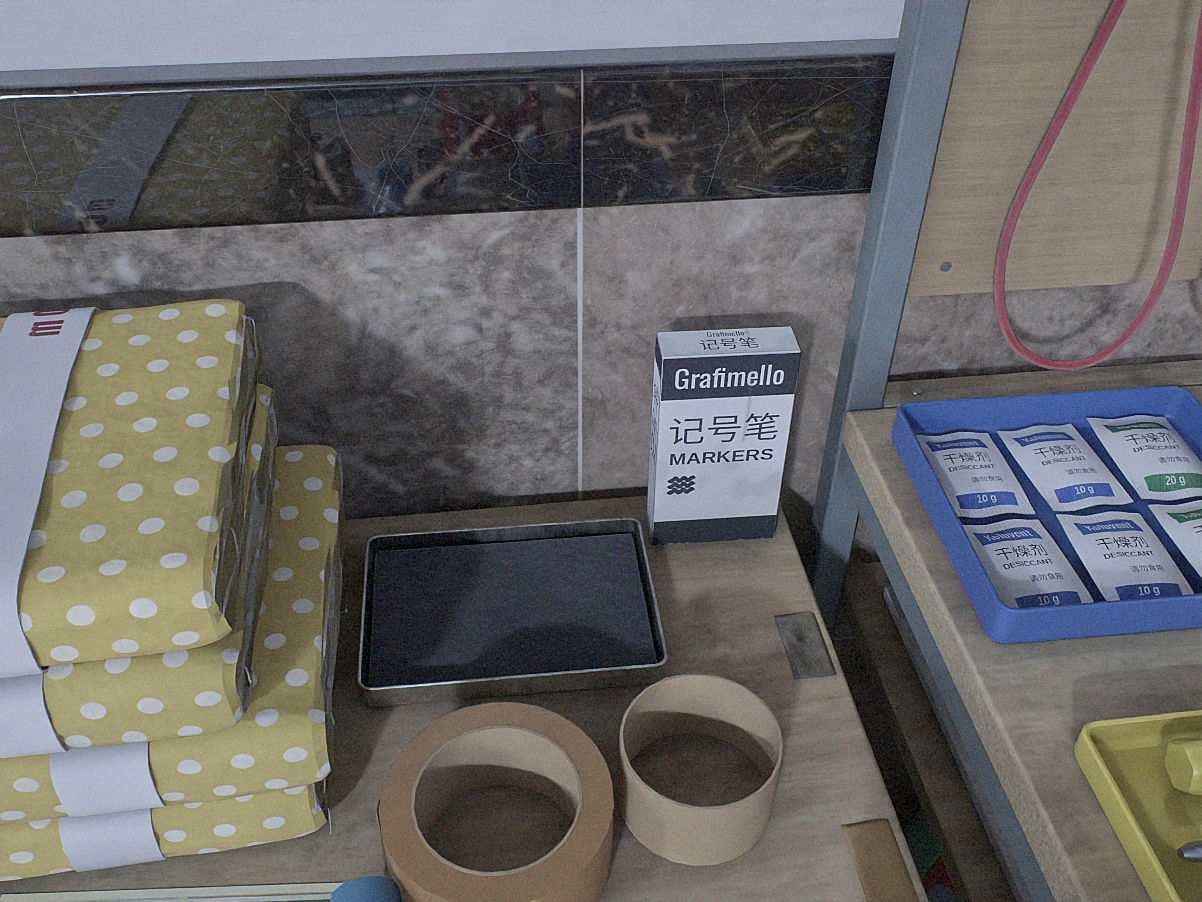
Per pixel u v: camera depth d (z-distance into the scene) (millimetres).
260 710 500
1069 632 550
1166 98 605
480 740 554
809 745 603
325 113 569
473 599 668
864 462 671
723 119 599
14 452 481
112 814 516
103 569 432
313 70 564
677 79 582
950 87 573
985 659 547
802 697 627
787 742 604
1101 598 574
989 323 723
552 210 631
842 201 652
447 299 659
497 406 714
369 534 722
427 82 566
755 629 665
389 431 715
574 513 739
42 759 481
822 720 615
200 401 515
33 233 590
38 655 434
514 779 578
